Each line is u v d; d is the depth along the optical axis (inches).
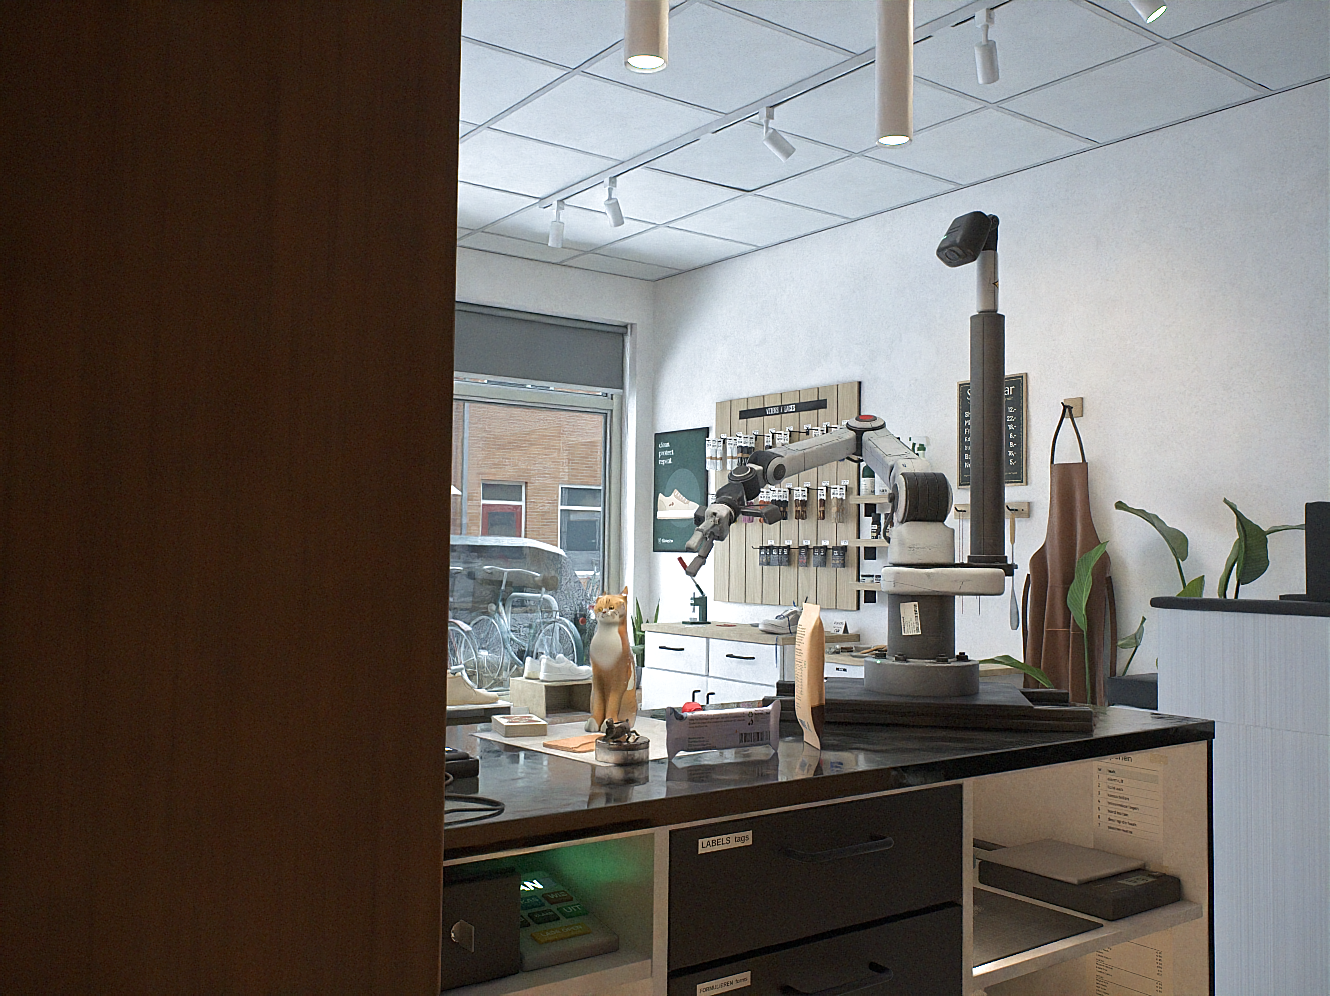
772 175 178.11
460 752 49.03
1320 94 139.94
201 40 7.23
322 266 7.64
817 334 208.08
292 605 7.45
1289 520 140.92
